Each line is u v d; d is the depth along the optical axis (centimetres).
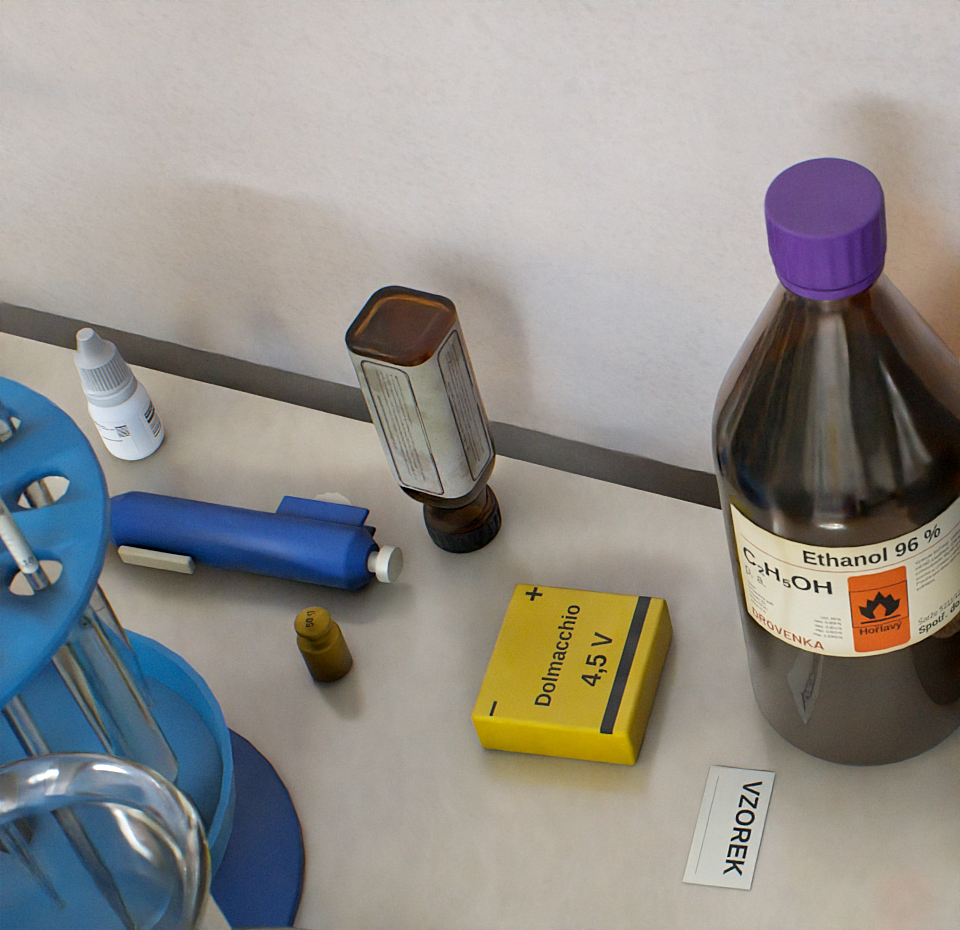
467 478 82.4
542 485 88.5
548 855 77.3
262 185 86.2
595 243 81.6
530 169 79.6
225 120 83.8
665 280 81.8
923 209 74.0
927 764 78.7
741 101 73.1
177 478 90.0
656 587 84.7
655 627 80.7
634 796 78.6
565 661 79.9
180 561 85.0
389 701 82.0
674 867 76.6
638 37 72.5
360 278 88.7
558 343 87.3
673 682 81.7
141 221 91.1
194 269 92.4
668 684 81.7
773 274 79.4
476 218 83.0
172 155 86.7
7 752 75.5
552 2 72.7
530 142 78.5
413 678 82.6
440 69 77.2
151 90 84.0
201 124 84.5
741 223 77.8
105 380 87.2
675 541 86.1
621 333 85.3
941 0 66.7
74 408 93.0
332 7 76.7
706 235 79.0
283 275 90.4
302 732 81.4
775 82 71.9
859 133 72.3
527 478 88.8
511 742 79.5
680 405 87.6
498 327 87.9
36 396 65.4
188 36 80.7
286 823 78.2
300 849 77.7
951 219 73.9
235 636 84.5
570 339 86.8
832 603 70.3
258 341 95.0
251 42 79.7
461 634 83.9
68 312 98.7
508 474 89.0
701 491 91.8
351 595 85.4
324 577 84.3
